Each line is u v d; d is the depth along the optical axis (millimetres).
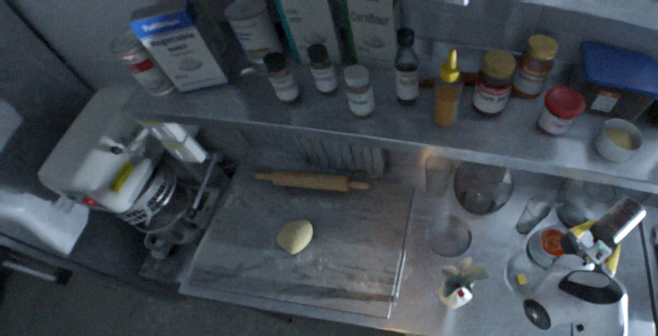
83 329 1685
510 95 730
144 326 1729
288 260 1016
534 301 536
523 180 1209
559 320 517
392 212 1117
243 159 1203
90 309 1738
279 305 974
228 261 1000
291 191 1128
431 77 739
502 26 695
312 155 1191
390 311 990
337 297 976
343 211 1106
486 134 671
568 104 621
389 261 1038
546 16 658
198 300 1821
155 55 577
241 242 1032
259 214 1080
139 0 701
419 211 1151
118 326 1714
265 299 978
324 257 1029
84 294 1773
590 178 668
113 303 1768
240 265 997
